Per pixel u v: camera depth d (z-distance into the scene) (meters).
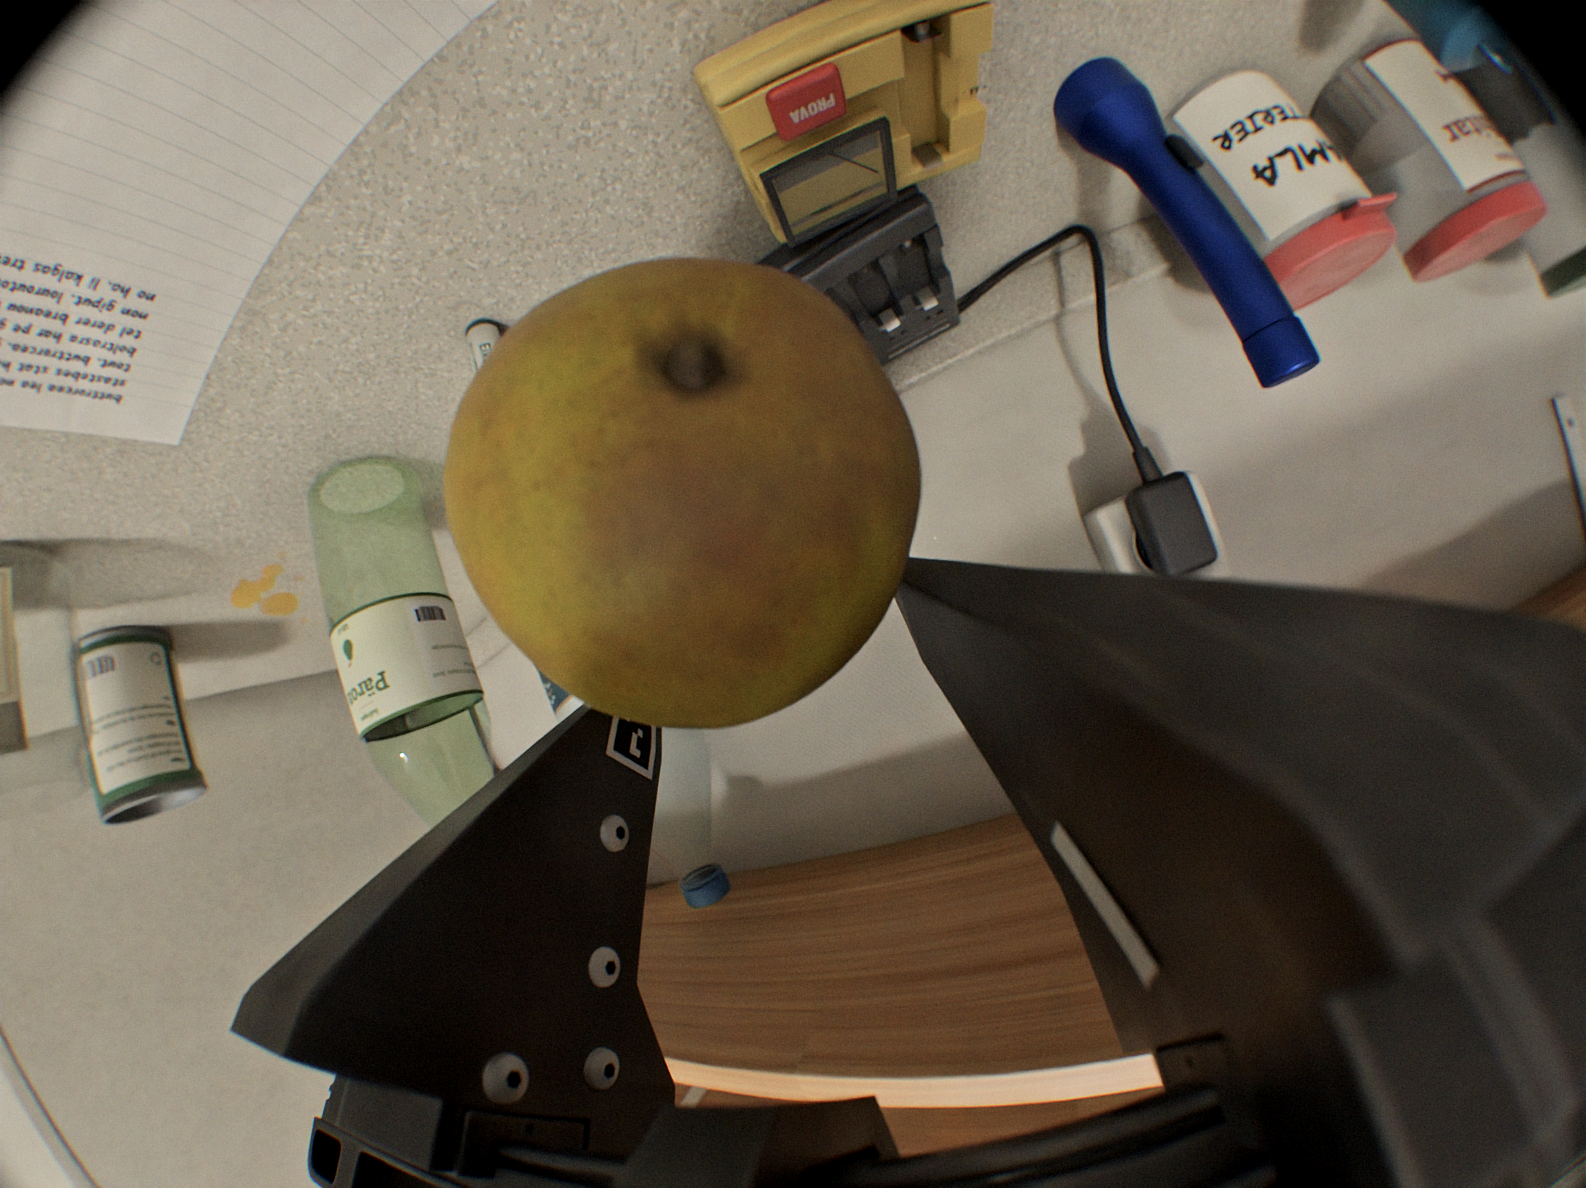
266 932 0.270
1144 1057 0.109
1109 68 0.088
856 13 0.068
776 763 0.392
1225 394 0.213
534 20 0.055
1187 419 0.228
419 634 0.186
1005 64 0.095
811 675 0.051
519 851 0.055
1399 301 0.133
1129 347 0.232
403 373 0.151
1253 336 0.109
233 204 0.054
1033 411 0.268
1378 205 0.067
